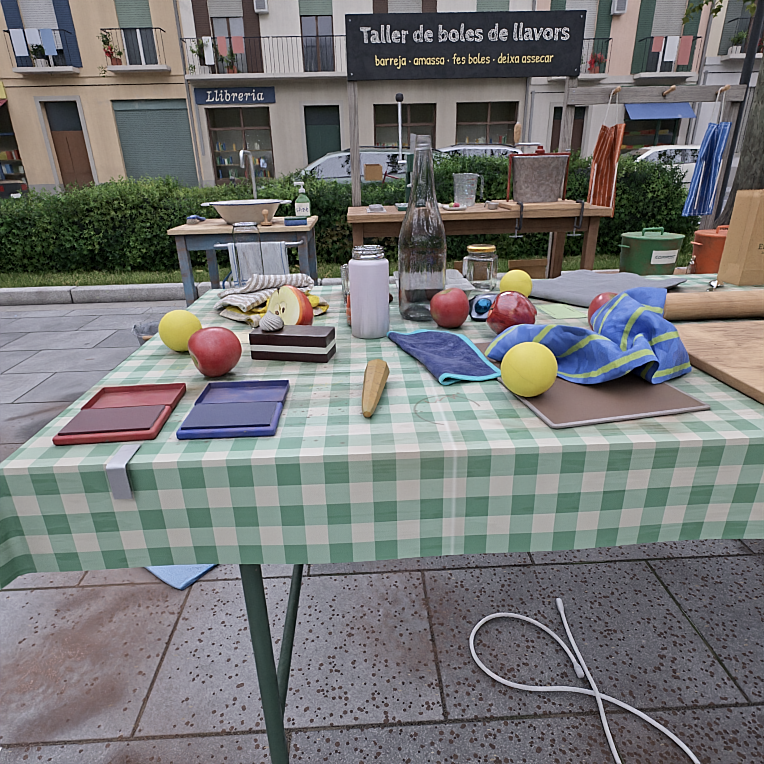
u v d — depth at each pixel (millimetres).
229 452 520
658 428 546
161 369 744
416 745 943
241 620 1213
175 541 542
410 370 718
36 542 534
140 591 1304
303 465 513
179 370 739
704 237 2461
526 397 617
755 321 840
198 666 1103
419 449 517
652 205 4908
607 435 535
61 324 3654
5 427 2176
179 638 1170
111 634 1185
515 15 2314
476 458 518
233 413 573
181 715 1004
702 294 891
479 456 517
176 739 963
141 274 4751
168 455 518
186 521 533
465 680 1059
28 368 2835
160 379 708
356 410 604
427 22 2311
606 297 818
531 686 1031
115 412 583
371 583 1312
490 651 1121
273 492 522
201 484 517
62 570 548
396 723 982
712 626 1167
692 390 634
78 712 1014
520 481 529
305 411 604
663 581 1295
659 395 613
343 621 1204
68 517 524
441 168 4666
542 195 2260
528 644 1135
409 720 985
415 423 570
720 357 691
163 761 927
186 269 2236
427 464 518
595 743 939
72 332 3463
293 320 818
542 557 1385
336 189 4835
